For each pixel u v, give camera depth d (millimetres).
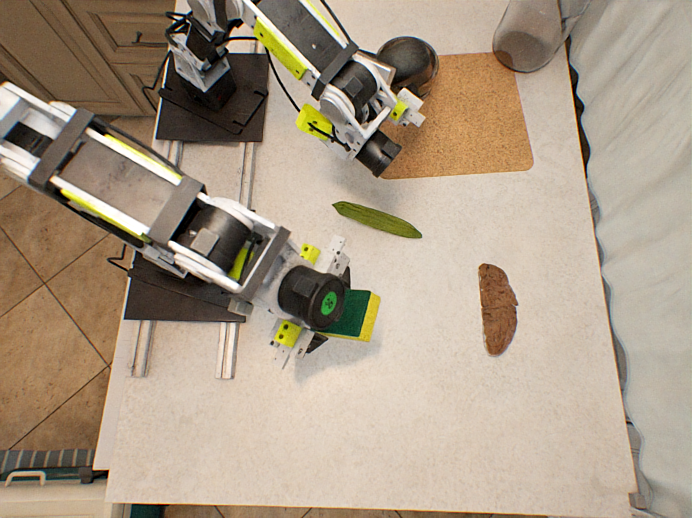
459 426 787
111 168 429
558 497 753
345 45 574
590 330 839
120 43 1537
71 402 1667
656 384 730
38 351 1725
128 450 777
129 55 1584
